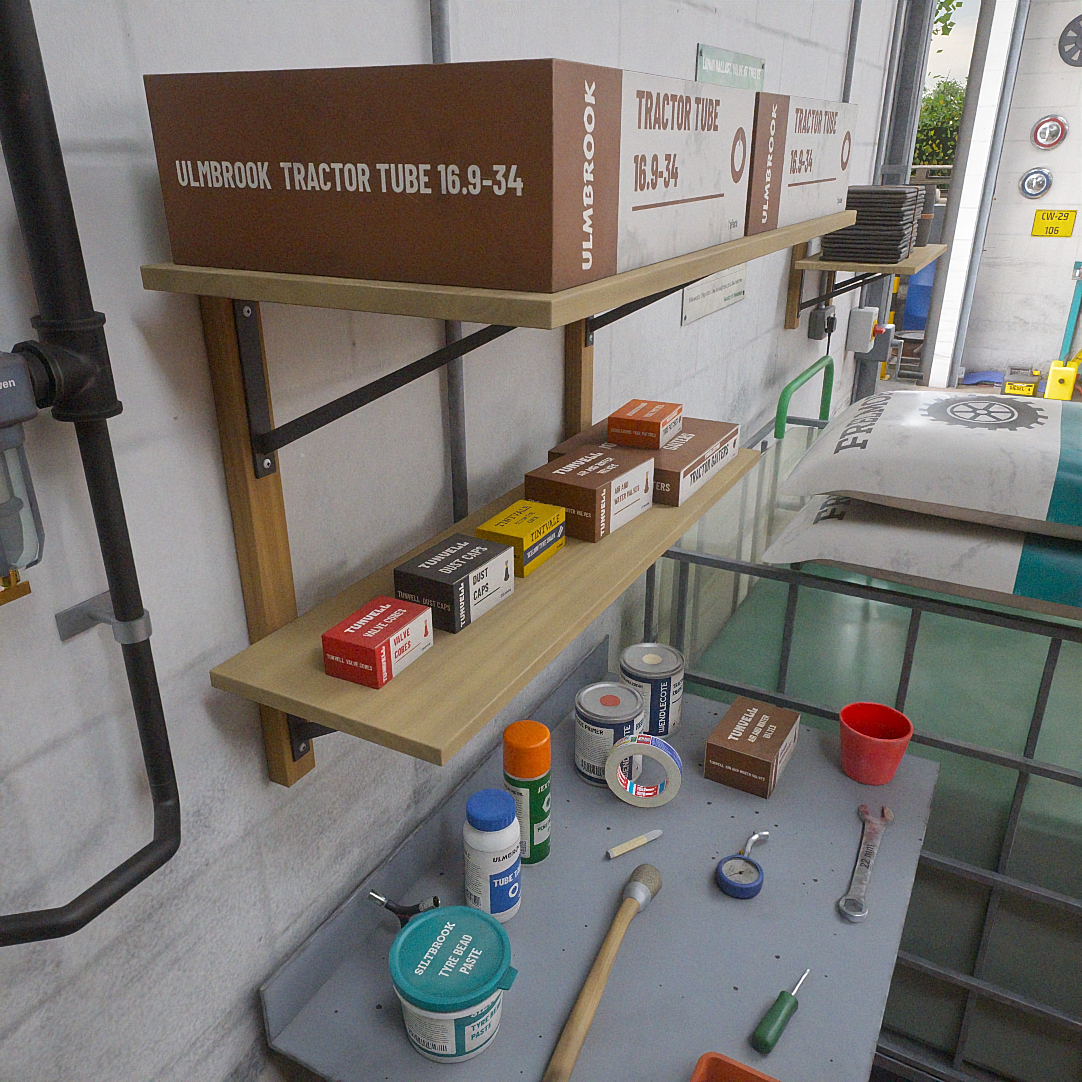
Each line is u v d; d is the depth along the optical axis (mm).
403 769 1247
